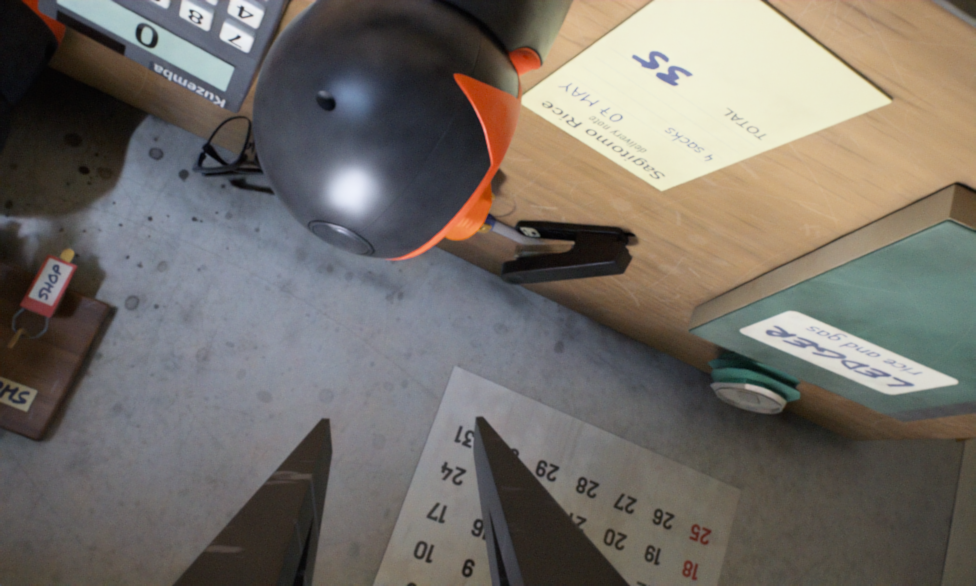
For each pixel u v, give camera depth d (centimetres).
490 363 70.1
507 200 56.3
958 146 35.2
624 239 54.5
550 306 72.8
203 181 65.6
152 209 64.0
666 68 36.9
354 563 63.5
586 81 39.9
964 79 31.5
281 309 65.5
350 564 63.4
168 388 61.8
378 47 25.3
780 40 32.7
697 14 33.0
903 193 39.6
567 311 73.2
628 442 72.4
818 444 78.7
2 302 58.4
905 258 40.9
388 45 25.4
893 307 46.2
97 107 64.2
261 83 27.6
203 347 63.1
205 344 63.2
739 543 74.0
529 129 46.5
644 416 73.6
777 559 74.9
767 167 41.7
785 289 49.2
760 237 48.6
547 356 71.8
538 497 14.1
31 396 57.8
